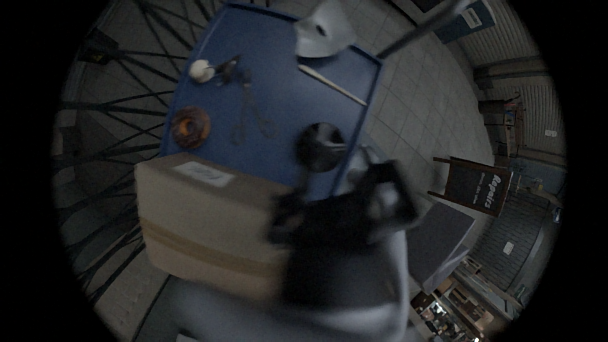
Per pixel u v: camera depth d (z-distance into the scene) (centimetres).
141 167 14.2
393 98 105.4
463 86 121.9
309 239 10.2
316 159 33.4
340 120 34.7
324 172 34.4
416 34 17.8
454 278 212.1
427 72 106.4
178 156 24.8
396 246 28.7
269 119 31.3
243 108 29.7
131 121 66.4
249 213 19.2
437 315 180.0
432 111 116.8
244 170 33.1
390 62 97.8
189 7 54.3
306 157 32.8
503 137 164.7
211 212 18.1
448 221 82.8
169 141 27.4
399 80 102.9
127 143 68.8
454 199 106.5
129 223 80.5
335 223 9.2
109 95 51.0
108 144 61.1
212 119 29.0
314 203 13.0
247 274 21.6
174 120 23.4
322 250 6.7
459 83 119.1
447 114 122.7
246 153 32.4
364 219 9.1
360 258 6.2
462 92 123.2
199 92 26.7
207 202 17.7
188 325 54.5
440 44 101.9
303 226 10.4
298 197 13.7
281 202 15.3
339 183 36.7
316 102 32.8
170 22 53.8
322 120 34.0
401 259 25.6
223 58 26.0
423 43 98.3
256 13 24.2
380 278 5.8
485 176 76.0
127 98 22.6
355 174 69.8
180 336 38.1
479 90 133.3
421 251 83.5
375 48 92.9
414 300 239.0
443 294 210.9
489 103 115.3
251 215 19.3
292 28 27.1
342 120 34.8
